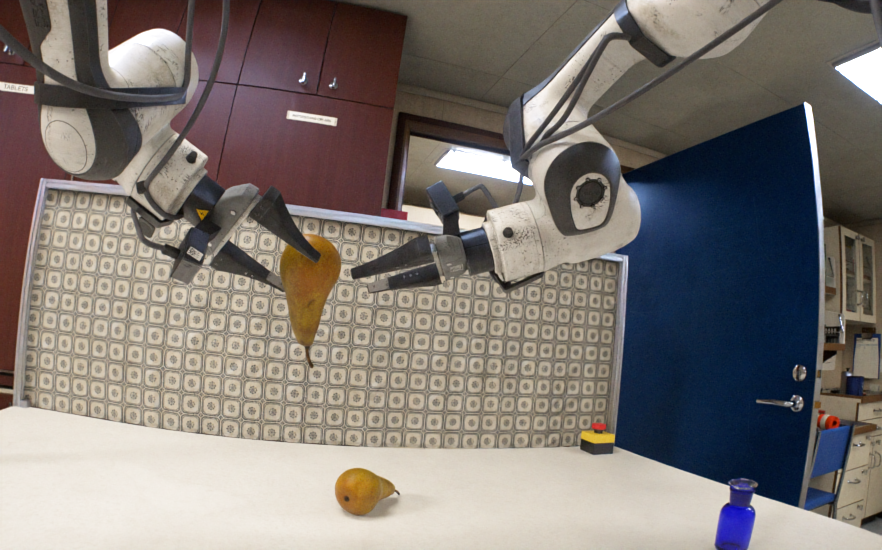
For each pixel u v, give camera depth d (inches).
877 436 94.37
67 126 11.45
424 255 19.85
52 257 37.09
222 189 19.52
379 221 46.86
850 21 42.98
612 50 19.50
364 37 55.86
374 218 46.55
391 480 35.90
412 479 36.71
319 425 44.64
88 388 37.55
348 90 54.83
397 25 57.38
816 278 49.08
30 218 41.47
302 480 33.09
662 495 34.81
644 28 17.14
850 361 115.63
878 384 105.56
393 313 47.55
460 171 123.14
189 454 34.00
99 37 10.77
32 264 35.57
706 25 14.86
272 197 18.75
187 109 48.44
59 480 22.39
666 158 78.18
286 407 43.71
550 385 52.22
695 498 33.64
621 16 17.55
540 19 57.17
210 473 30.81
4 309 39.88
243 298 43.14
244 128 50.61
